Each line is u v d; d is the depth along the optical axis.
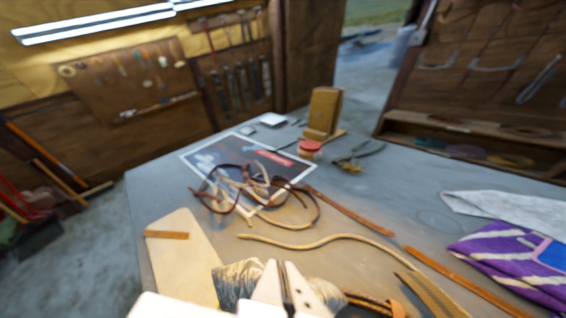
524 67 0.916
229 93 2.241
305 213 0.479
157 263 0.449
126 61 1.559
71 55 1.405
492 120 1.096
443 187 0.455
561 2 0.766
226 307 0.179
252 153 0.772
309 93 2.622
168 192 0.676
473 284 0.299
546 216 0.342
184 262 0.436
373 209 0.447
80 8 1.297
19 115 1.501
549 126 0.952
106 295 1.068
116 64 1.538
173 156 0.906
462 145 1.238
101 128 1.783
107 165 2.012
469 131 1.092
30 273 1.314
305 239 0.422
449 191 0.443
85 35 1.382
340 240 0.403
